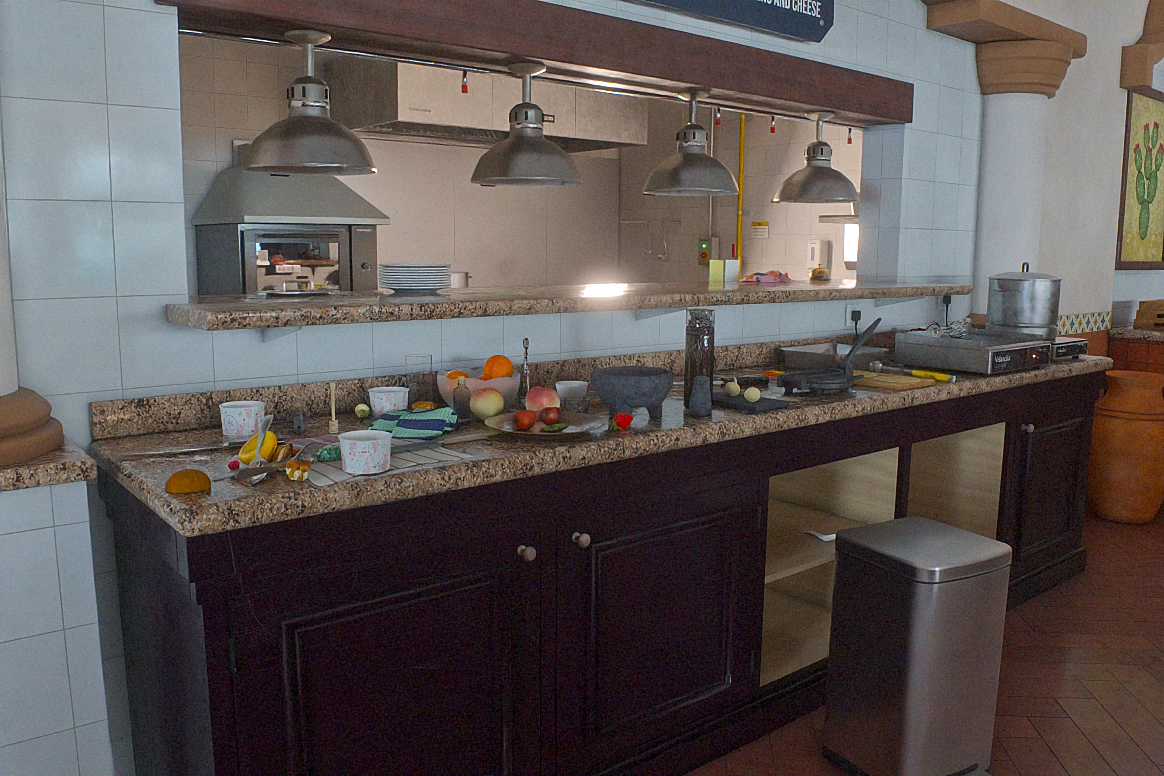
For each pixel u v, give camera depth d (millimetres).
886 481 2889
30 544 1648
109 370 1966
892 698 2179
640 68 2758
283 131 2169
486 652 1909
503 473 1820
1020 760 2381
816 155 3500
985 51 3957
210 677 1546
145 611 1844
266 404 2173
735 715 2444
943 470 3483
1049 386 3371
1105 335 5004
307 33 2197
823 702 2684
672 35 2823
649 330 2956
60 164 1855
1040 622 3287
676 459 2160
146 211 1974
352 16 2177
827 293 3028
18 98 1791
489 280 6828
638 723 2212
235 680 1574
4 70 1769
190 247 5463
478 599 1880
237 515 1493
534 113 2641
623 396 2174
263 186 5039
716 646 2374
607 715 2155
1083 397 3613
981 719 2231
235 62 5489
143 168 1958
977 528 3395
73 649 1715
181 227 2024
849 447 2620
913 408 2786
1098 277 4856
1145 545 4151
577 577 2042
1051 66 3908
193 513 1452
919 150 3803
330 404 2276
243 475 1569
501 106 5597
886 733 2202
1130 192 5198
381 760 1779
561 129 5899
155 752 1909
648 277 7336
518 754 1998
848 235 5729
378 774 1779
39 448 1706
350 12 2173
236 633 1565
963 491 3426
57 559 1680
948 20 3658
